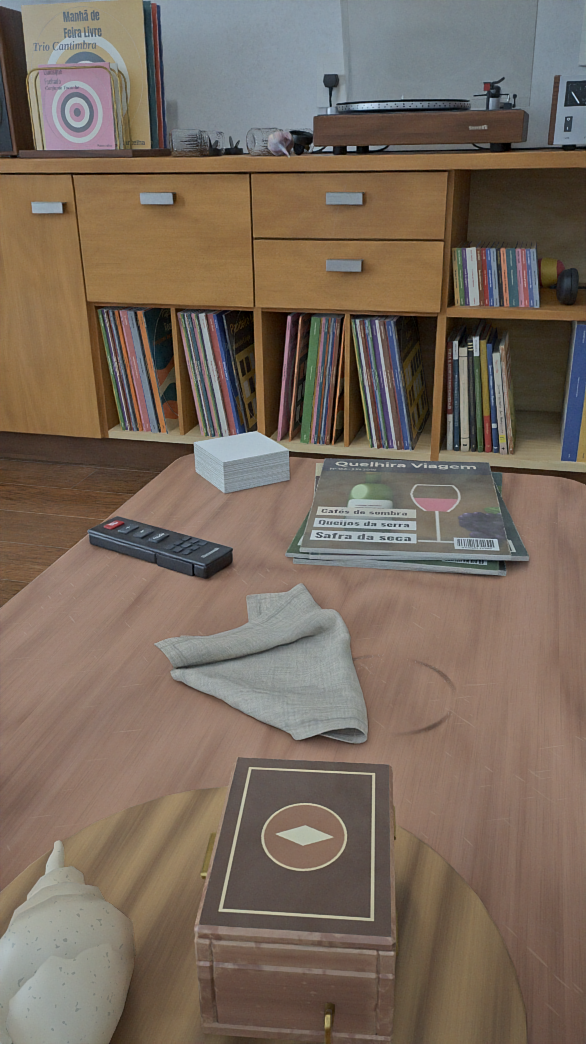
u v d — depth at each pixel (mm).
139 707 654
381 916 366
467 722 631
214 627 761
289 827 414
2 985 367
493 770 583
